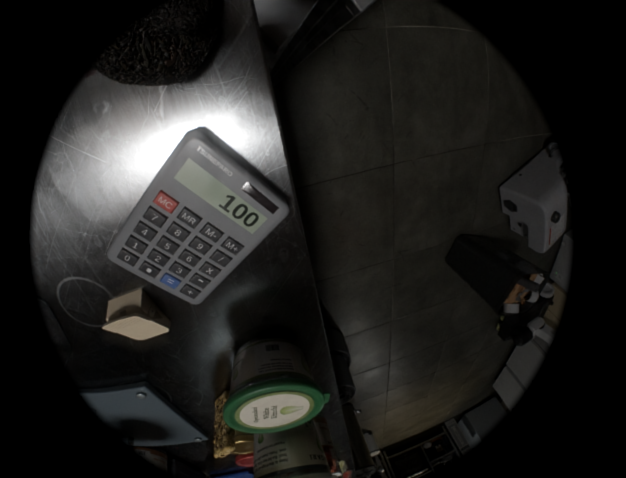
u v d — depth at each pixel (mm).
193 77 159
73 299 218
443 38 917
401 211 1310
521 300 1256
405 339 1939
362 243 1358
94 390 283
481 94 1075
